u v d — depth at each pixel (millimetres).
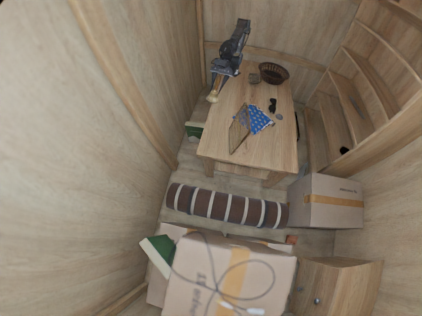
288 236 955
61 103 239
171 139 1056
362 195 723
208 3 765
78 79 266
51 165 242
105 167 463
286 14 719
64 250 266
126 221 632
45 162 222
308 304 498
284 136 813
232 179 1161
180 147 1274
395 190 476
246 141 797
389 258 367
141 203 770
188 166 1205
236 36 704
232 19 871
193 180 1159
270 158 759
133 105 508
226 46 658
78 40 209
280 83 983
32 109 161
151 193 882
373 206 632
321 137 1217
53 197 250
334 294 372
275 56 1082
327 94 1120
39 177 206
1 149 97
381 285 325
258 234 993
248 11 781
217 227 1019
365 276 366
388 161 563
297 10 658
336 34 692
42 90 172
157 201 990
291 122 855
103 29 243
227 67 748
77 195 340
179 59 842
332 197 731
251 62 1119
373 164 669
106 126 432
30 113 158
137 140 645
